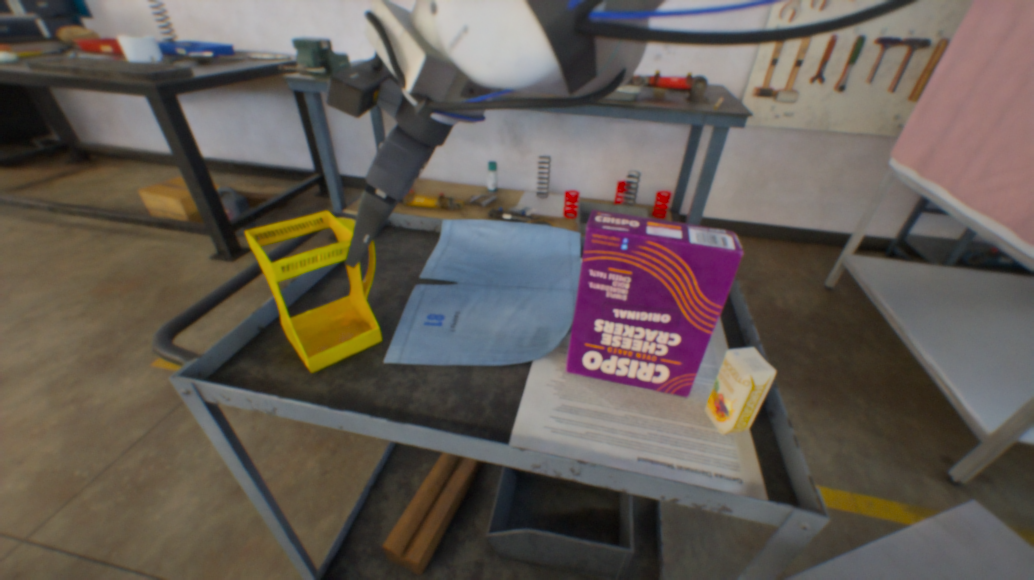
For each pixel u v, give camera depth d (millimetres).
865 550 409
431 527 925
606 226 452
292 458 1376
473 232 853
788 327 2029
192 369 519
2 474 1305
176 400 1551
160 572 1102
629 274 459
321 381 539
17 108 3309
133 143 3474
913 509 1311
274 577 1100
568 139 2711
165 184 2627
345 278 733
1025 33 1364
